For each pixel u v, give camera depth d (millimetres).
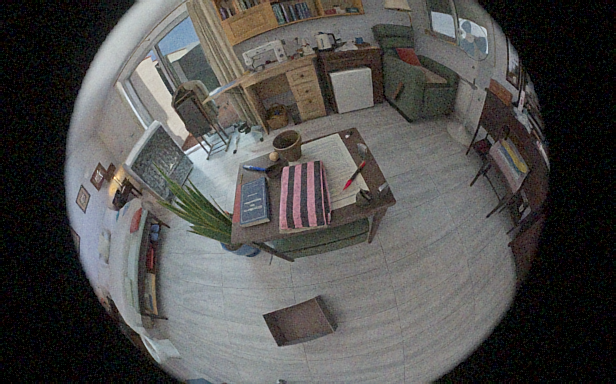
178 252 1219
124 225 1002
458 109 1235
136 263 723
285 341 599
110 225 1064
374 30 1249
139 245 875
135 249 810
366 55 1292
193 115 1548
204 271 1048
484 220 645
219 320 745
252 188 614
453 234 736
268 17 1007
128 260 738
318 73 1821
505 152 409
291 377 380
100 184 1145
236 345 592
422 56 1254
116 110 1094
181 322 683
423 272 688
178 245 1276
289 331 667
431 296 560
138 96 1317
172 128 2359
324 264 930
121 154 1767
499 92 347
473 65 549
